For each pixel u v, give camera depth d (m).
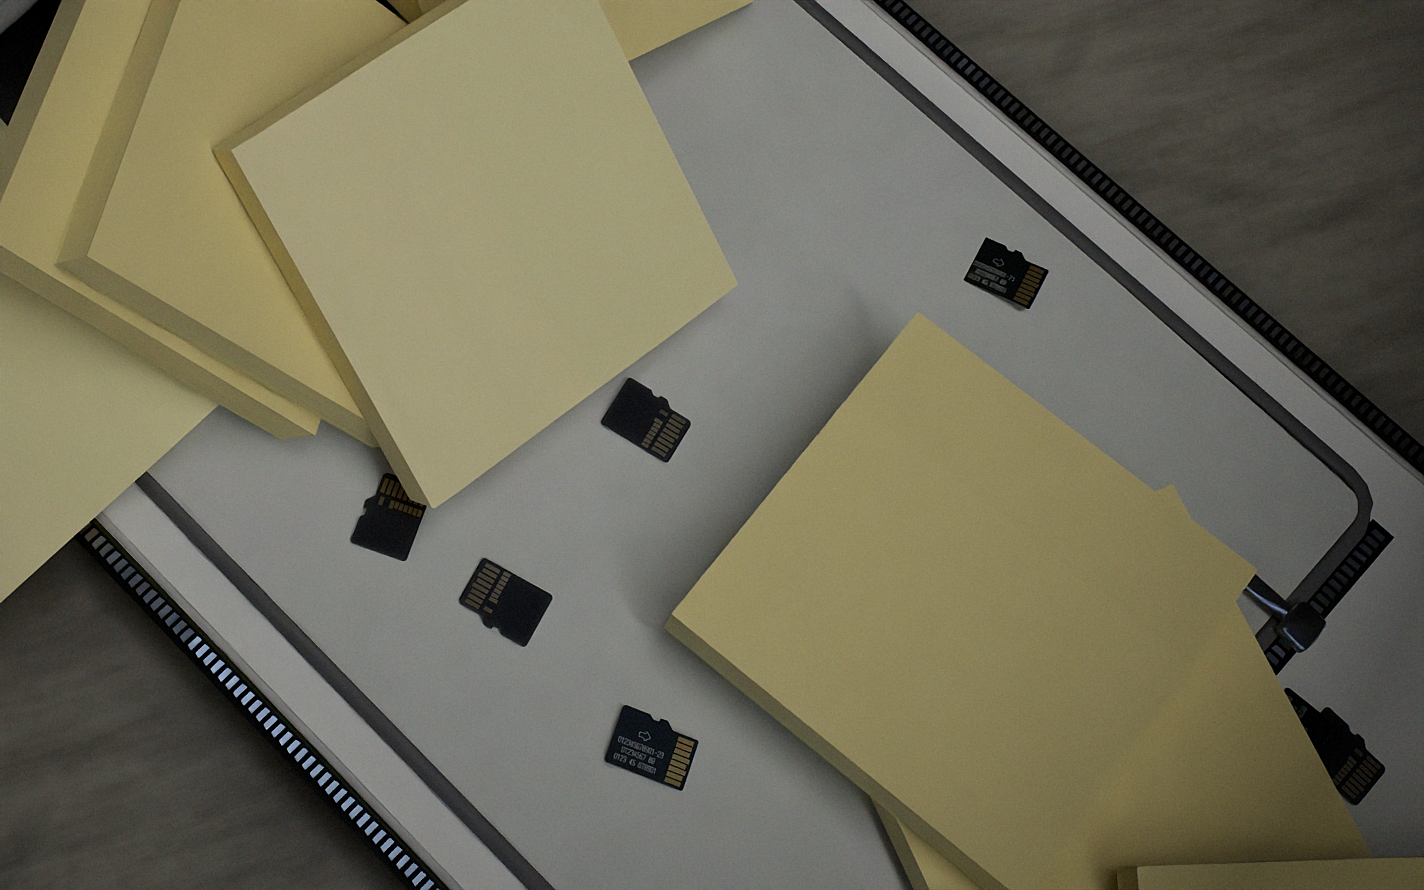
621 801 0.412
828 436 0.421
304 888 0.418
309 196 0.403
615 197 0.431
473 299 0.419
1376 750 0.426
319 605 0.422
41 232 0.391
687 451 0.439
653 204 0.435
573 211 0.427
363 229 0.408
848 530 0.414
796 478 0.417
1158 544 0.417
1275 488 0.444
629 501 0.434
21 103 0.401
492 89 0.418
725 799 0.413
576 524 0.432
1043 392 0.449
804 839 0.411
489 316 0.420
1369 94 0.501
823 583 0.409
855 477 0.418
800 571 0.410
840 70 0.475
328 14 0.429
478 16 0.416
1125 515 0.418
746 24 0.478
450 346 0.417
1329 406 0.454
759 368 0.447
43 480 0.415
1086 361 0.452
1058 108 0.494
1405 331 0.479
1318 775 0.411
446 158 0.415
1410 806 0.422
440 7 0.421
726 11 0.465
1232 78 0.500
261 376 0.414
